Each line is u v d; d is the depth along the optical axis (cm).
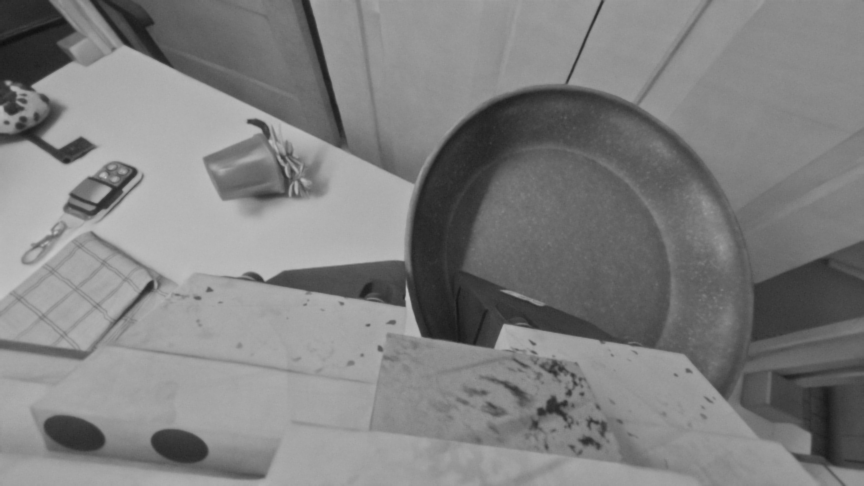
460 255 14.4
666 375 6.9
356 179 39.7
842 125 35.9
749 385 29.7
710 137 43.0
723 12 33.6
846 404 92.8
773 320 86.6
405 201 38.5
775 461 5.4
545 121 15.7
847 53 31.5
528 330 7.3
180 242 35.3
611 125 16.0
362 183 39.5
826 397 103.0
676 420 5.9
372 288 9.1
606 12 37.6
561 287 15.0
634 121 15.7
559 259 15.3
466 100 56.4
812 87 34.6
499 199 15.3
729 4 33.0
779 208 46.8
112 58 48.2
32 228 35.5
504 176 15.6
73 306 31.1
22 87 39.8
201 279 6.6
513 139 15.7
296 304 6.5
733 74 36.8
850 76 32.7
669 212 16.4
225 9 104.8
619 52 40.1
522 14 41.8
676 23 35.5
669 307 15.8
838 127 36.2
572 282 15.1
